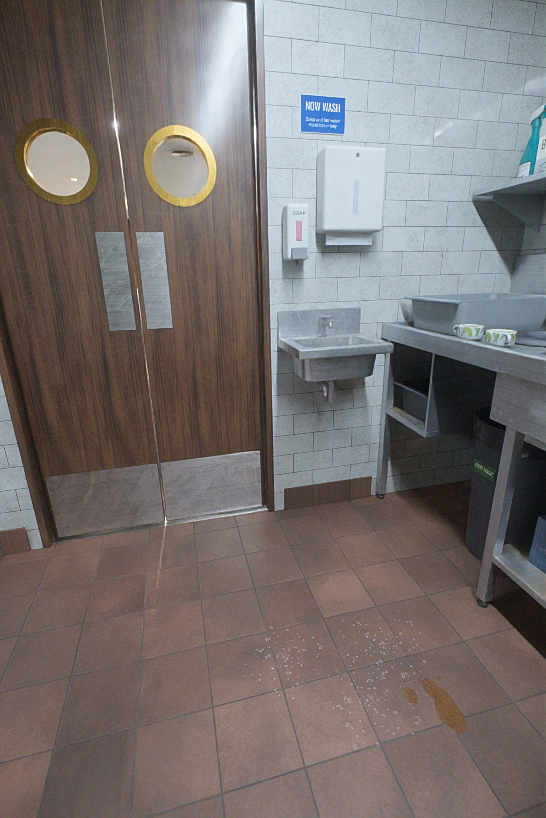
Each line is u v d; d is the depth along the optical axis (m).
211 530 1.861
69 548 1.759
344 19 1.427
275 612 1.406
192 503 1.920
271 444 1.878
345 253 1.688
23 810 0.898
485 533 1.579
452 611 1.394
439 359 1.536
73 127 1.364
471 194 1.742
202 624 1.364
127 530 1.875
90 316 1.561
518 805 0.889
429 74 1.552
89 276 1.518
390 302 1.806
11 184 1.374
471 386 1.612
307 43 1.423
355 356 1.544
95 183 1.429
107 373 1.642
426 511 1.971
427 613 1.388
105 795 0.921
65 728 1.059
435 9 1.488
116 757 0.993
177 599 1.471
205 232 1.568
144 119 1.408
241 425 1.858
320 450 1.958
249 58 1.429
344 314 1.756
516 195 1.705
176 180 5.867
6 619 1.401
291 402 1.840
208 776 0.952
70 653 1.270
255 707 1.100
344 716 1.073
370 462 2.053
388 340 1.832
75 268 1.498
